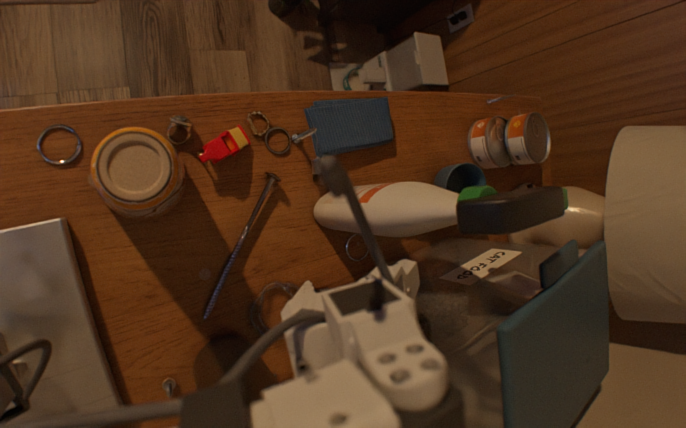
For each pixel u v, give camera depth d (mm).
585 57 806
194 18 1024
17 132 227
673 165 315
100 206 260
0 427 76
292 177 354
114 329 263
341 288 147
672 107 659
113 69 902
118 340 264
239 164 325
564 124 896
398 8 1205
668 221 305
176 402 85
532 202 186
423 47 1100
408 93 443
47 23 803
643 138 362
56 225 229
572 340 262
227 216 318
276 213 344
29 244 219
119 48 909
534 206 187
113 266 265
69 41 836
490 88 1088
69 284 233
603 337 306
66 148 246
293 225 354
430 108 465
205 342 304
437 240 468
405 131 439
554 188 201
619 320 486
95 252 257
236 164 323
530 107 618
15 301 212
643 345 410
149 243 281
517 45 968
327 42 1290
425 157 458
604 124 801
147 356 276
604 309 305
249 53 1124
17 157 227
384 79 1249
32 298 219
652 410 301
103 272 260
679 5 602
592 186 858
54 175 242
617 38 728
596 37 770
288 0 1096
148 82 955
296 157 357
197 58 1032
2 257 209
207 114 308
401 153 434
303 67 1234
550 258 248
